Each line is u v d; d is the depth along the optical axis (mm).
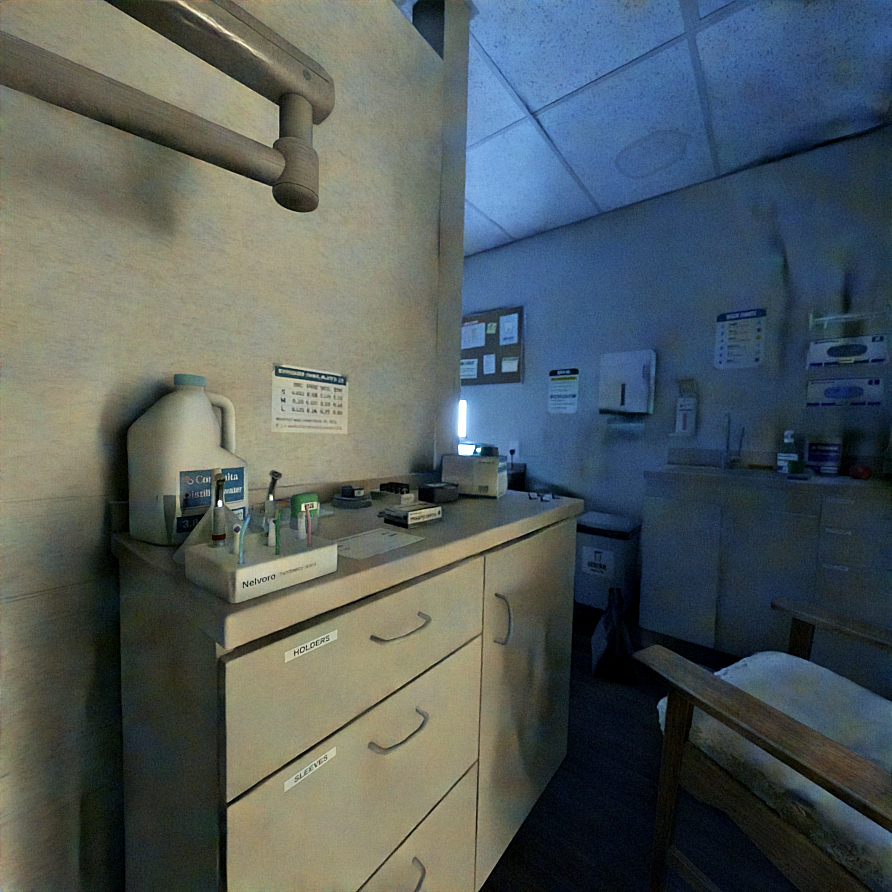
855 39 1381
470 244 2971
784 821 702
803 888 674
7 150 554
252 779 428
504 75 1555
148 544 603
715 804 793
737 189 2086
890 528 1407
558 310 2716
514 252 2915
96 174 627
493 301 3039
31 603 597
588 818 1083
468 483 1107
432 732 667
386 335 1110
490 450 1111
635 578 2451
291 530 567
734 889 922
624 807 1118
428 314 1239
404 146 1124
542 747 1026
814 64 1477
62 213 600
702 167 2057
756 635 1653
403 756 614
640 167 2069
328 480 989
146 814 588
